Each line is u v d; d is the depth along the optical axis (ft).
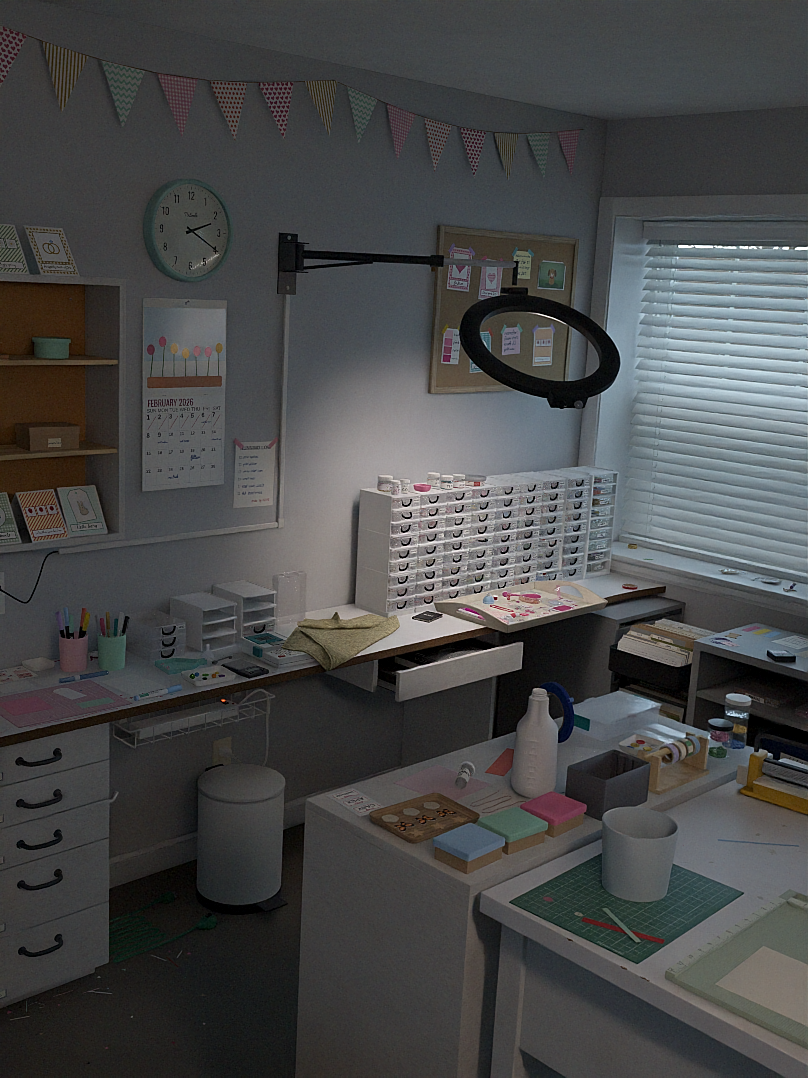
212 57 11.074
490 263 11.704
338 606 13.370
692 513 15.576
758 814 7.160
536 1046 6.084
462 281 13.742
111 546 11.241
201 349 11.542
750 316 14.625
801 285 14.080
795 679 13.554
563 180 14.658
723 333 14.980
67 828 9.824
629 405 15.975
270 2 9.506
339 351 12.741
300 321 12.316
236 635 11.900
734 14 9.105
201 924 11.220
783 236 14.100
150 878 12.167
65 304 10.508
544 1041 6.040
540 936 5.806
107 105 10.460
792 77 11.527
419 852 6.460
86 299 10.609
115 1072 9.206
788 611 13.905
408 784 7.327
